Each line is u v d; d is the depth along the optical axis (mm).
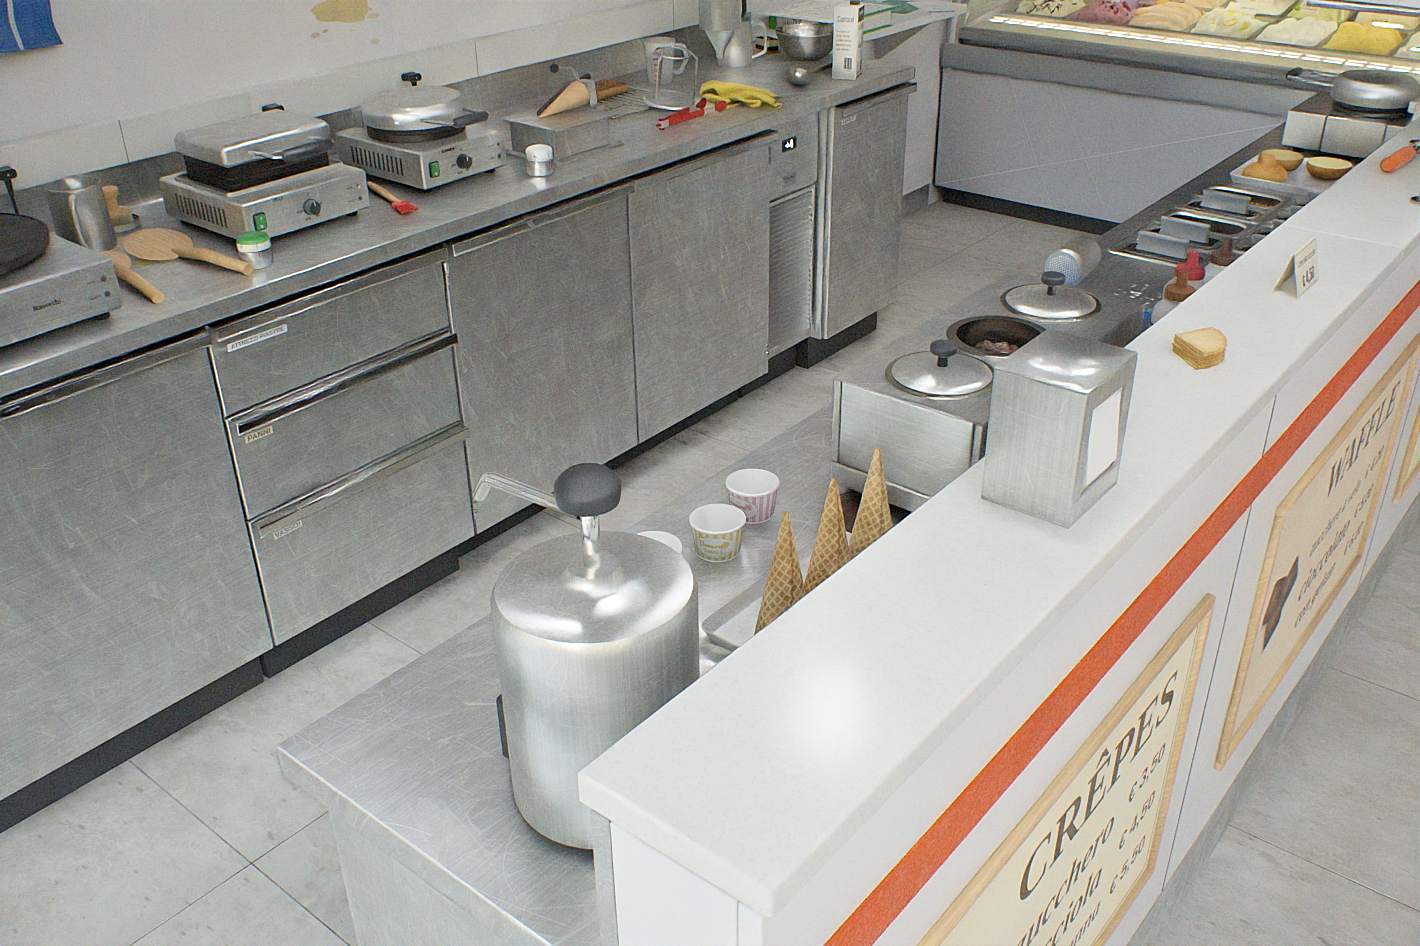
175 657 2484
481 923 1107
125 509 2303
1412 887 2214
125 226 2642
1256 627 1796
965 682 988
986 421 1478
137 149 2730
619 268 3151
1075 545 1155
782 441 1793
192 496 2405
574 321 3083
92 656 2341
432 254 2642
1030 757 1167
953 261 4970
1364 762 2491
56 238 2275
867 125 3829
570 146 3049
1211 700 1762
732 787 892
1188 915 2173
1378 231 1886
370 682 2763
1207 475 1371
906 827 984
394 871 1191
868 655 1020
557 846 1134
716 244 3427
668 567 1096
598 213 3033
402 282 2641
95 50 2640
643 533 1504
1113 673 1317
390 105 2830
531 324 2971
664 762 915
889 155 3979
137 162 2760
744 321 3638
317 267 2450
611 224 3080
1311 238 1862
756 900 824
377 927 1276
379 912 1257
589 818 1094
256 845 2350
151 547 2369
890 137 3951
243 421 2408
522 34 3463
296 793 2468
